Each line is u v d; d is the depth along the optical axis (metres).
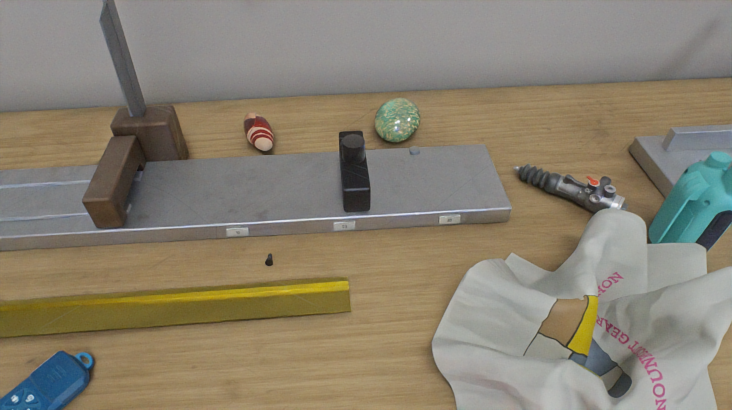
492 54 0.611
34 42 0.562
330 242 0.453
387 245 0.449
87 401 0.349
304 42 0.585
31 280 0.427
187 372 0.364
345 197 0.437
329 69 0.613
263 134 0.529
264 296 0.410
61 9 0.537
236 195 0.471
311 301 0.406
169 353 0.375
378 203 0.460
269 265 0.434
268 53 0.592
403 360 0.368
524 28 0.589
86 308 0.404
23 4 0.531
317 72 0.615
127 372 0.364
